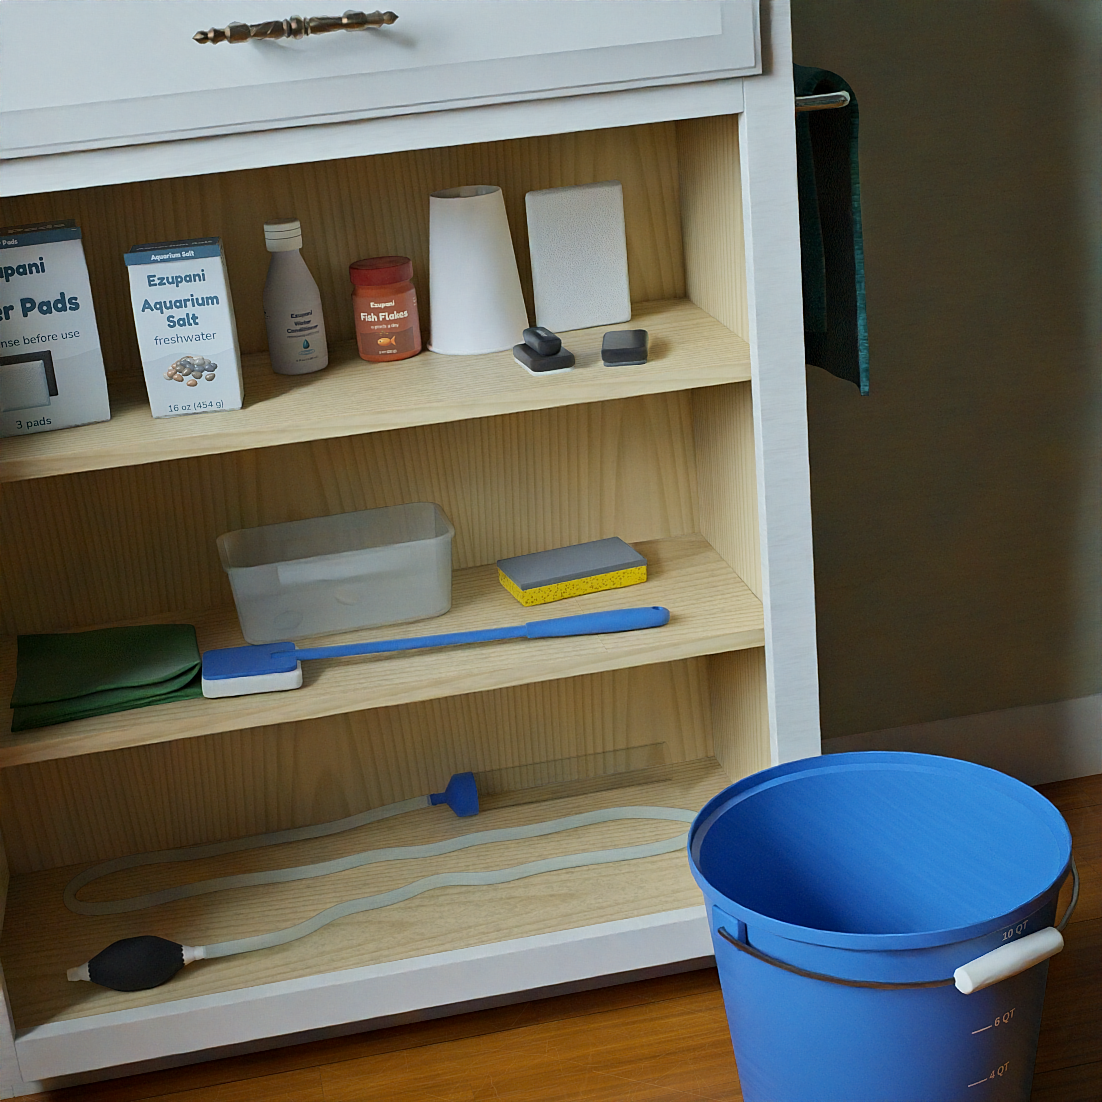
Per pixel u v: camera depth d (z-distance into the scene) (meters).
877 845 1.502
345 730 1.765
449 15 1.285
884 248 1.742
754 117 1.368
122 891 1.697
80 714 1.483
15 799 1.723
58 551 1.658
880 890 1.511
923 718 1.907
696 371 1.462
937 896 1.494
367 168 1.606
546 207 1.566
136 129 1.275
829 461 1.799
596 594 1.644
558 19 1.300
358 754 1.775
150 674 1.519
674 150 1.652
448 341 1.565
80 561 1.665
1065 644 1.912
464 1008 1.643
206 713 1.477
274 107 1.287
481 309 1.551
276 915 1.634
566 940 1.556
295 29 1.235
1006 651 1.902
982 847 1.458
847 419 1.789
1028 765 1.934
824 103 1.389
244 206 1.596
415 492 1.705
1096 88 1.733
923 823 1.486
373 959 1.555
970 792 1.457
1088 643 1.917
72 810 1.737
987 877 1.459
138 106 1.266
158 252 1.410
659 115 1.355
